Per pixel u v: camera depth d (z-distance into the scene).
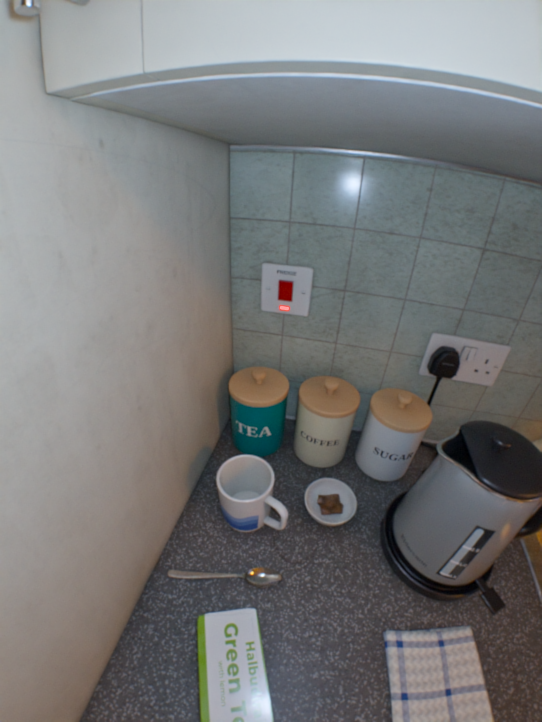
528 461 0.285
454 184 0.363
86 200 0.188
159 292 0.307
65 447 0.208
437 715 0.237
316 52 0.105
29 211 0.148
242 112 0.206
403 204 0.393
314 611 0.343
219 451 0.567
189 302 0.380
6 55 0.104
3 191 0.130
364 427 0.523
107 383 0.249
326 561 0.400
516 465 0.281
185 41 0.110
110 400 0.256
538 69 0.087
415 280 0.447
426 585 0.353
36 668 0.175
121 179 0.216
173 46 0.112
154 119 0.224
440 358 0.473
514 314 0.434
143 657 0.283
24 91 0.121
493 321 0.449
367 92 0.140
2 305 0.145
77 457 0.222
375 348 0.525
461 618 0.327
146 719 0.232
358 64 0.107
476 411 0.546
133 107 0.181
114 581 0.285
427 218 0.395
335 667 0.288
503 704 0.237
